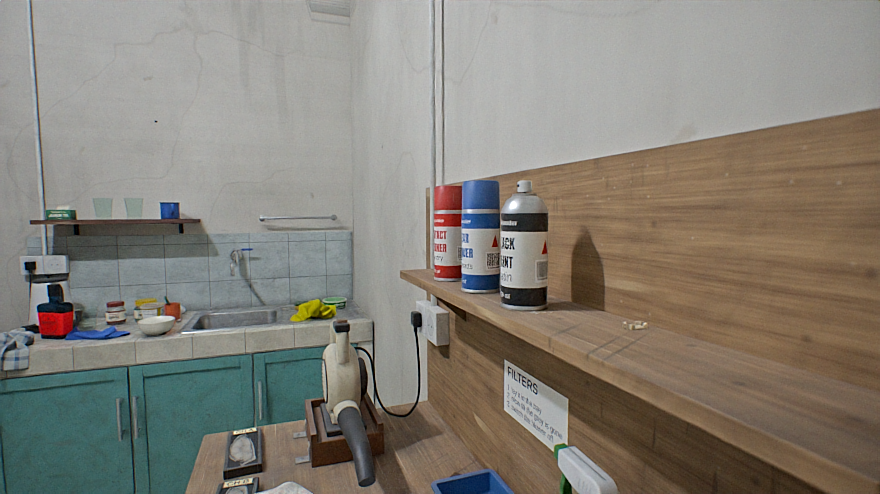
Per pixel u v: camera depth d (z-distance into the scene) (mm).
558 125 734
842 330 355
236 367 1987
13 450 1721
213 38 2389
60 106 2176
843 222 352
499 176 893
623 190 575
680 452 503
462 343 1099
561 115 726
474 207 749
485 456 993
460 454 1064
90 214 2246
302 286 2628
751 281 422
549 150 761
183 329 2014
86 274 2249
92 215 2249
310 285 2644
